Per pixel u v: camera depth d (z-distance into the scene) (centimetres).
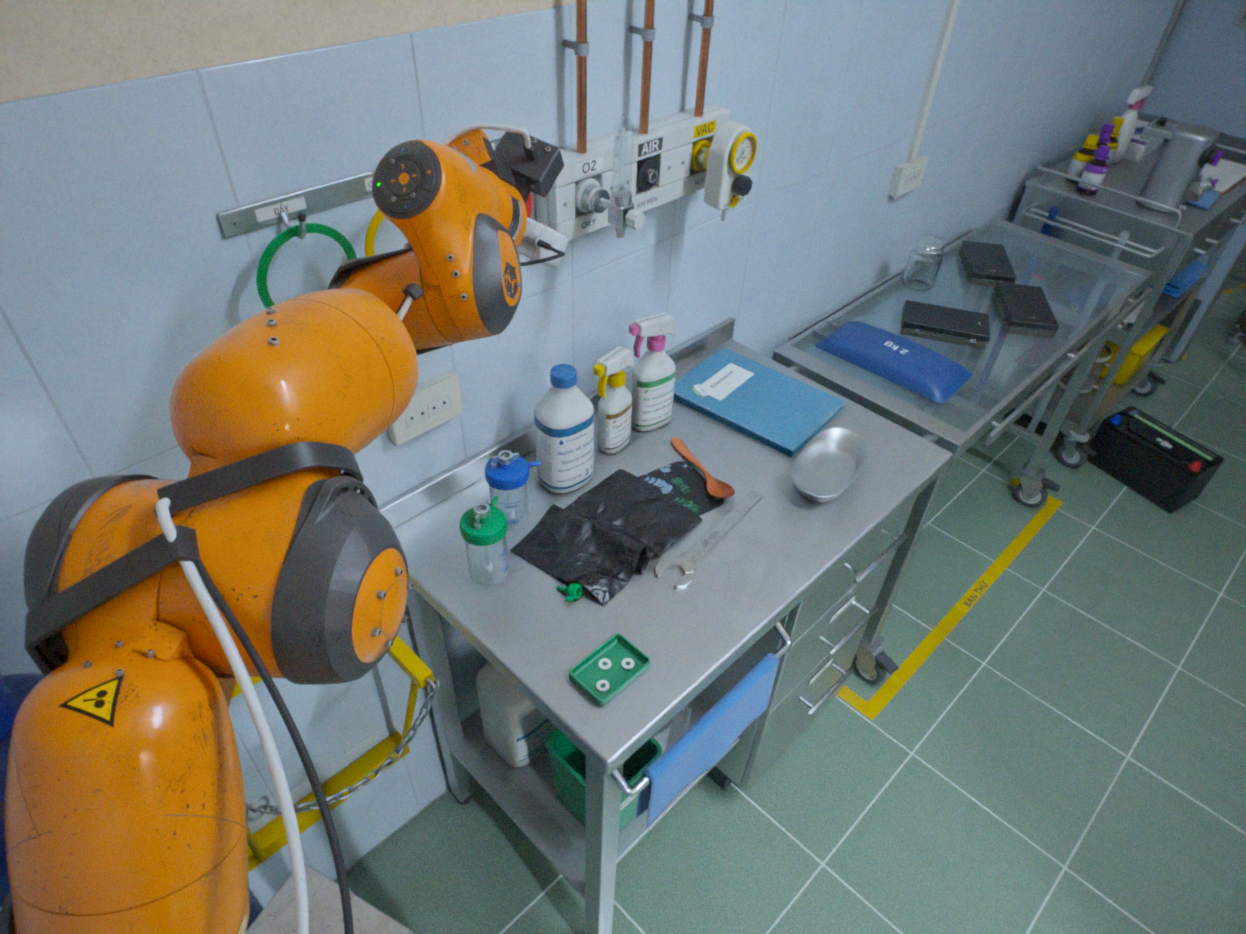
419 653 150.7
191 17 76.7
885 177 194.4
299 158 90.8
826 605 151.3
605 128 121.6
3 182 72.7
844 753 203.1
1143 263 242.2
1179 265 239.7
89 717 37.5
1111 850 187.3
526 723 156.8
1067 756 205.0
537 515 134.2
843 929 172.3
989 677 222.1
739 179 129.1
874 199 196.1
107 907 38.6
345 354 49.7
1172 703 218.1
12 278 76.9
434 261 71.4
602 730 105.0
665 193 131.4
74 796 37.1
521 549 128.0
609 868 136.0
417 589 124.3
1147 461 276.0
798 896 177.0
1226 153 300.5
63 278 80.0
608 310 144.1
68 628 43.0
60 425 86.8
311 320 49.6
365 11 88.0
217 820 41.8
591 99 116.8
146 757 38.2
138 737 38.0
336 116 91.4
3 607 92.5
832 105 162.3
